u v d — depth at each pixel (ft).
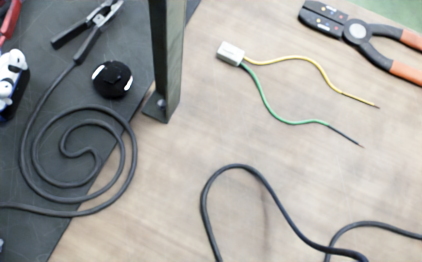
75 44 1.338
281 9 1.481
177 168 1.237
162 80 1.209
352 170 1.291
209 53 1.387
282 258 1.175
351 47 1.453
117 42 1.356
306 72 1.399
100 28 1.333
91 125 1.247
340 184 1.270
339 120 1.348
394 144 1.337
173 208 1.194
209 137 1.282
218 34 1.417
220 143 1.278
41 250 1.110
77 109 1.249
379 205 1.259
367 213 1.246
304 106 1.353
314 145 1.308
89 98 1.277
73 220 1.155
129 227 1.163
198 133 1.283
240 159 1.267
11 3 1.314
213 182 1.233
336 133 1.330
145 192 1.202
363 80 1.410
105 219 1.164
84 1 1.399
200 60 1.375
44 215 1.142
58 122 1.240
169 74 0.974
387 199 1.268
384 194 1.273
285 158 1.282
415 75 1.408
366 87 1.402
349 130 1.338
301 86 1.378
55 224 1.137
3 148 1.196
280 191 1.244
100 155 1.217
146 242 1.153
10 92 1.072
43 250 1.110
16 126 1.223
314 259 1.183
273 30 1.446
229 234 1.184
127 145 1.247
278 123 1.322
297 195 1.244
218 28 1.426
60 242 1.131
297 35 1.448
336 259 1.189
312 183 1.263
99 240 1.143
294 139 1.308
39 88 1.272
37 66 1.298
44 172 1.173
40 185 1.170
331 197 1.253
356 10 1.513
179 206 1.198
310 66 1.409
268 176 1.256
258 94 1.352
